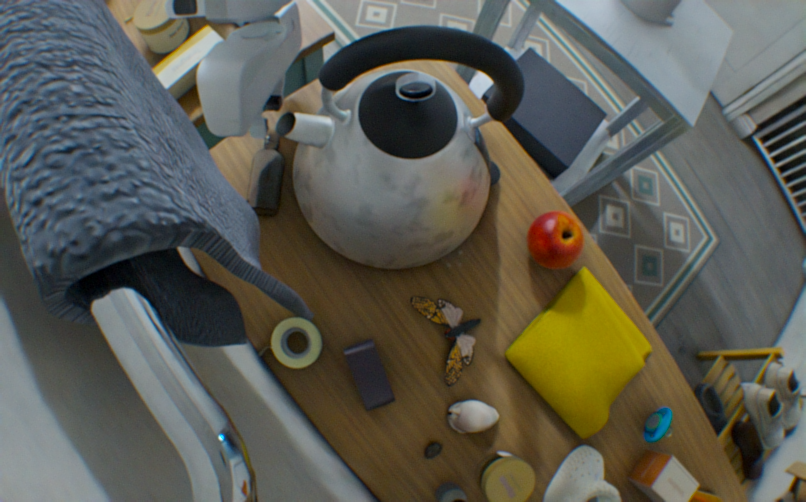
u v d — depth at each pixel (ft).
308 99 1.856
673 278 4.827
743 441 2.989
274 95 1.664
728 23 4.522
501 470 1.475
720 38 2.523
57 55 0.234
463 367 1.708
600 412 1.596
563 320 1.728
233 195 0.796
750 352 3.752
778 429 3.012
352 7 5.046
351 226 1.478
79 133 0.217
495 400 1.695
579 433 1.642
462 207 1.494
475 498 1.604
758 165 5.460
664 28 2.428
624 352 1.756
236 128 1.280
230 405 0.945
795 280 5.162
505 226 1.841
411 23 5.084
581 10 2.341
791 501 2.218
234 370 1.187
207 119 1.263
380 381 1.394
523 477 1.477
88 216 0.200
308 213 1.604
